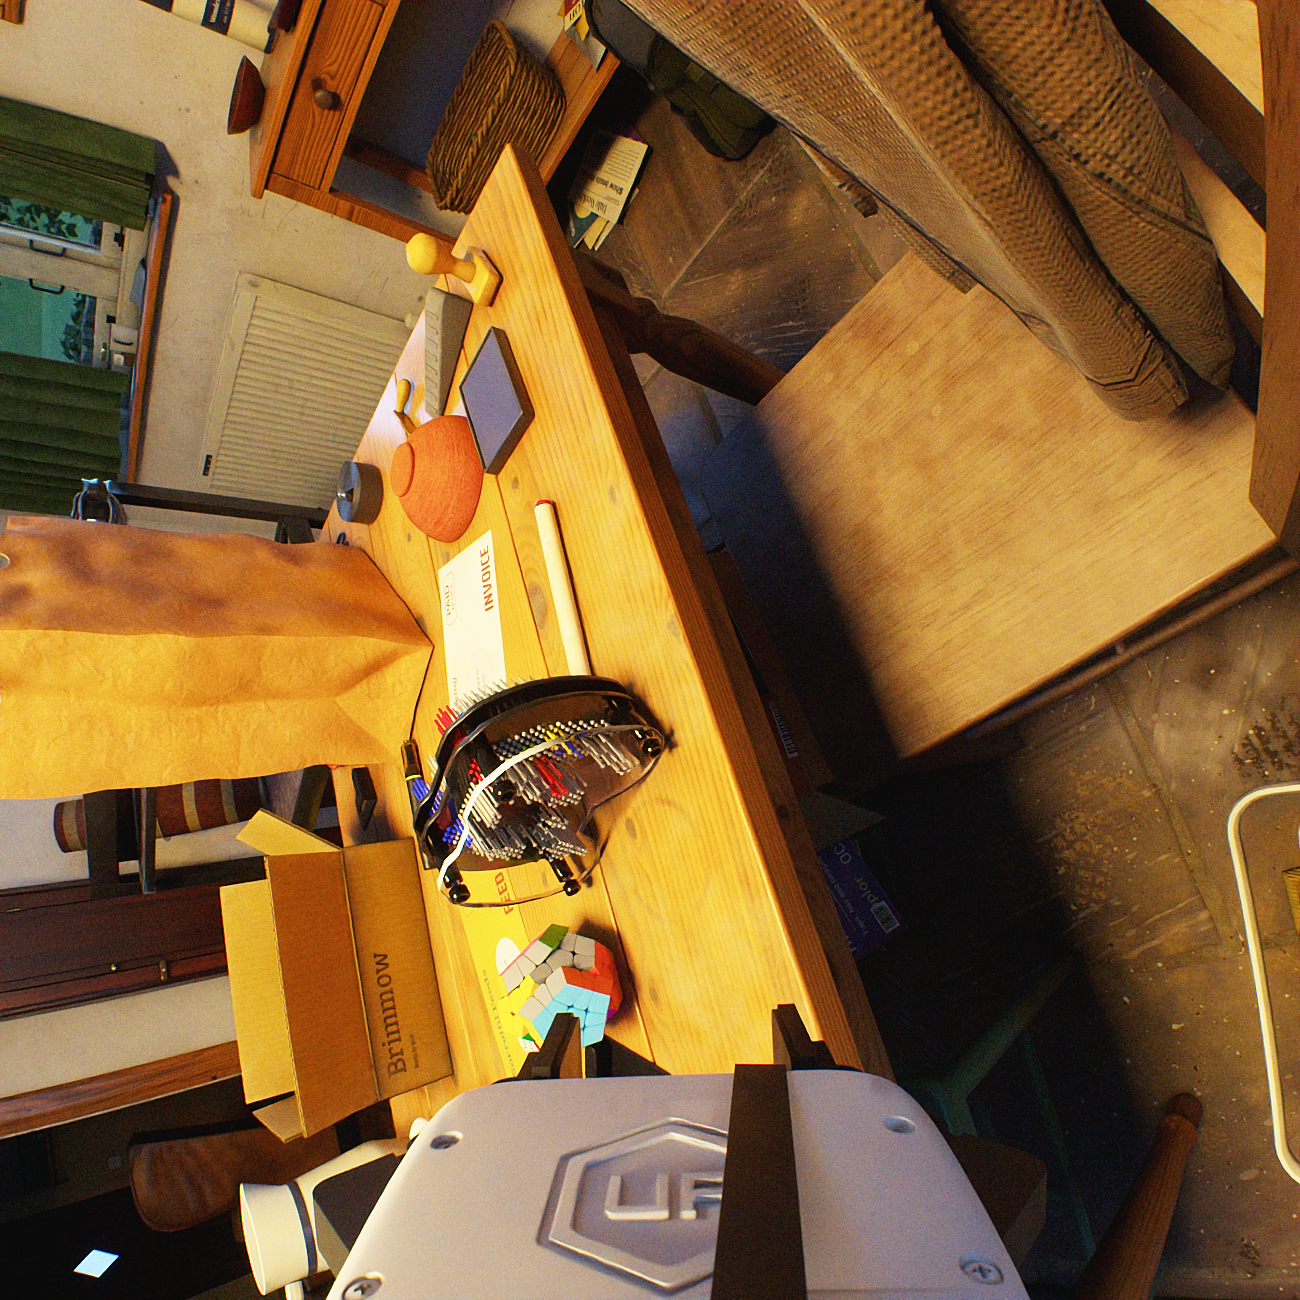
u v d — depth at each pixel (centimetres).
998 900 95.9
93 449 200.0
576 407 47.3
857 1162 10.1
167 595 55.8
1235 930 73.4
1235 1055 72.5
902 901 108.0
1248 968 72.1
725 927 37.1
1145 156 17.8
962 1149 13.3
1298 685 68.7
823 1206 9.0
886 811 109.7
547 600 50.3
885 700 61.1
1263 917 71.1
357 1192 12.8
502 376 53.1
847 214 112.1
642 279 154.3
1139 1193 59.7
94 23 110.9
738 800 36.4
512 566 54.2
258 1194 59.3
